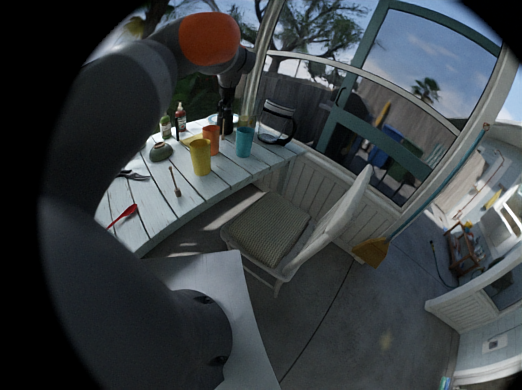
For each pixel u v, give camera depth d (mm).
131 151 89
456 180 2480
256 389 221
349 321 976
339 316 987
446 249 2040
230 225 655
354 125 979
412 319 1076
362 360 782
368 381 665
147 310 51
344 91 889
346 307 1046
